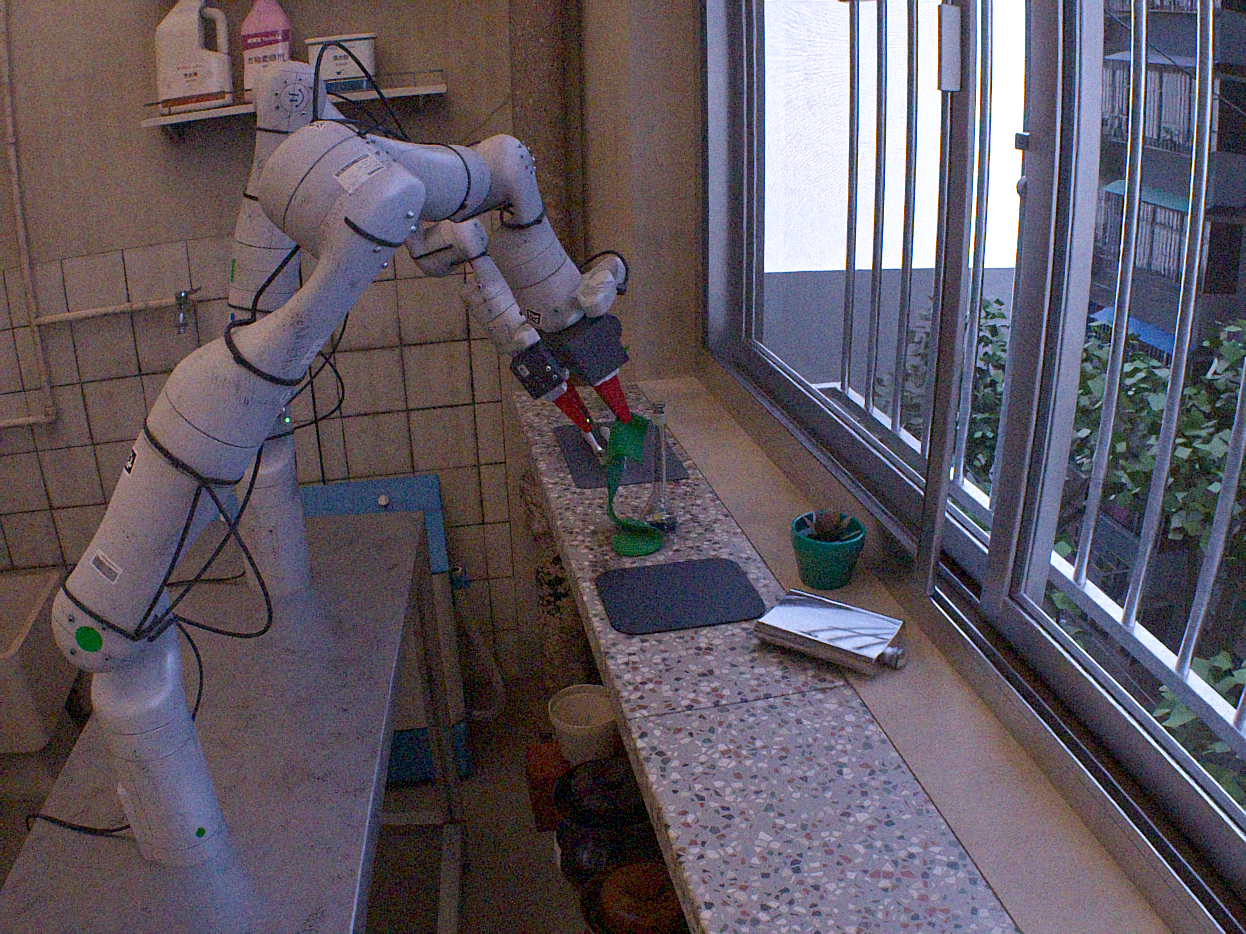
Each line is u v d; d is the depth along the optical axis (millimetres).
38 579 2181
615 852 1754
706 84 1540
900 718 875
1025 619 864
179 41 1706
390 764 2138
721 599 1079
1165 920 605
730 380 1581
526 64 1872
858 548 1070
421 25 1911
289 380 712
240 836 931
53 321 1946
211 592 1399
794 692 924
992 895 662
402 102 1970
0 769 2014
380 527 1594
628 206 1690
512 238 990
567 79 2019
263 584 759
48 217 1890
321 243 660
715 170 1543
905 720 871
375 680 1198
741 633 1020
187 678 1192
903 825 744
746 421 1536
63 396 2053
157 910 824
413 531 1578
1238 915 563
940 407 919
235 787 1002
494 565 2443
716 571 1137
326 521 1617
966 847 713
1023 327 822
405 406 2240
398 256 2102
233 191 1968
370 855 960
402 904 1842
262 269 1195
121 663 777
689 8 1541
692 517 1274
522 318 1370
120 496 725
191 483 717
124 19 1762
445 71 1962
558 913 1827
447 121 2006
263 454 1336
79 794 970
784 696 916
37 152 1828
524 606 2504
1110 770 733
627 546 1193
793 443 1331
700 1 1481
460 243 1313
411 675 2057
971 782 785
